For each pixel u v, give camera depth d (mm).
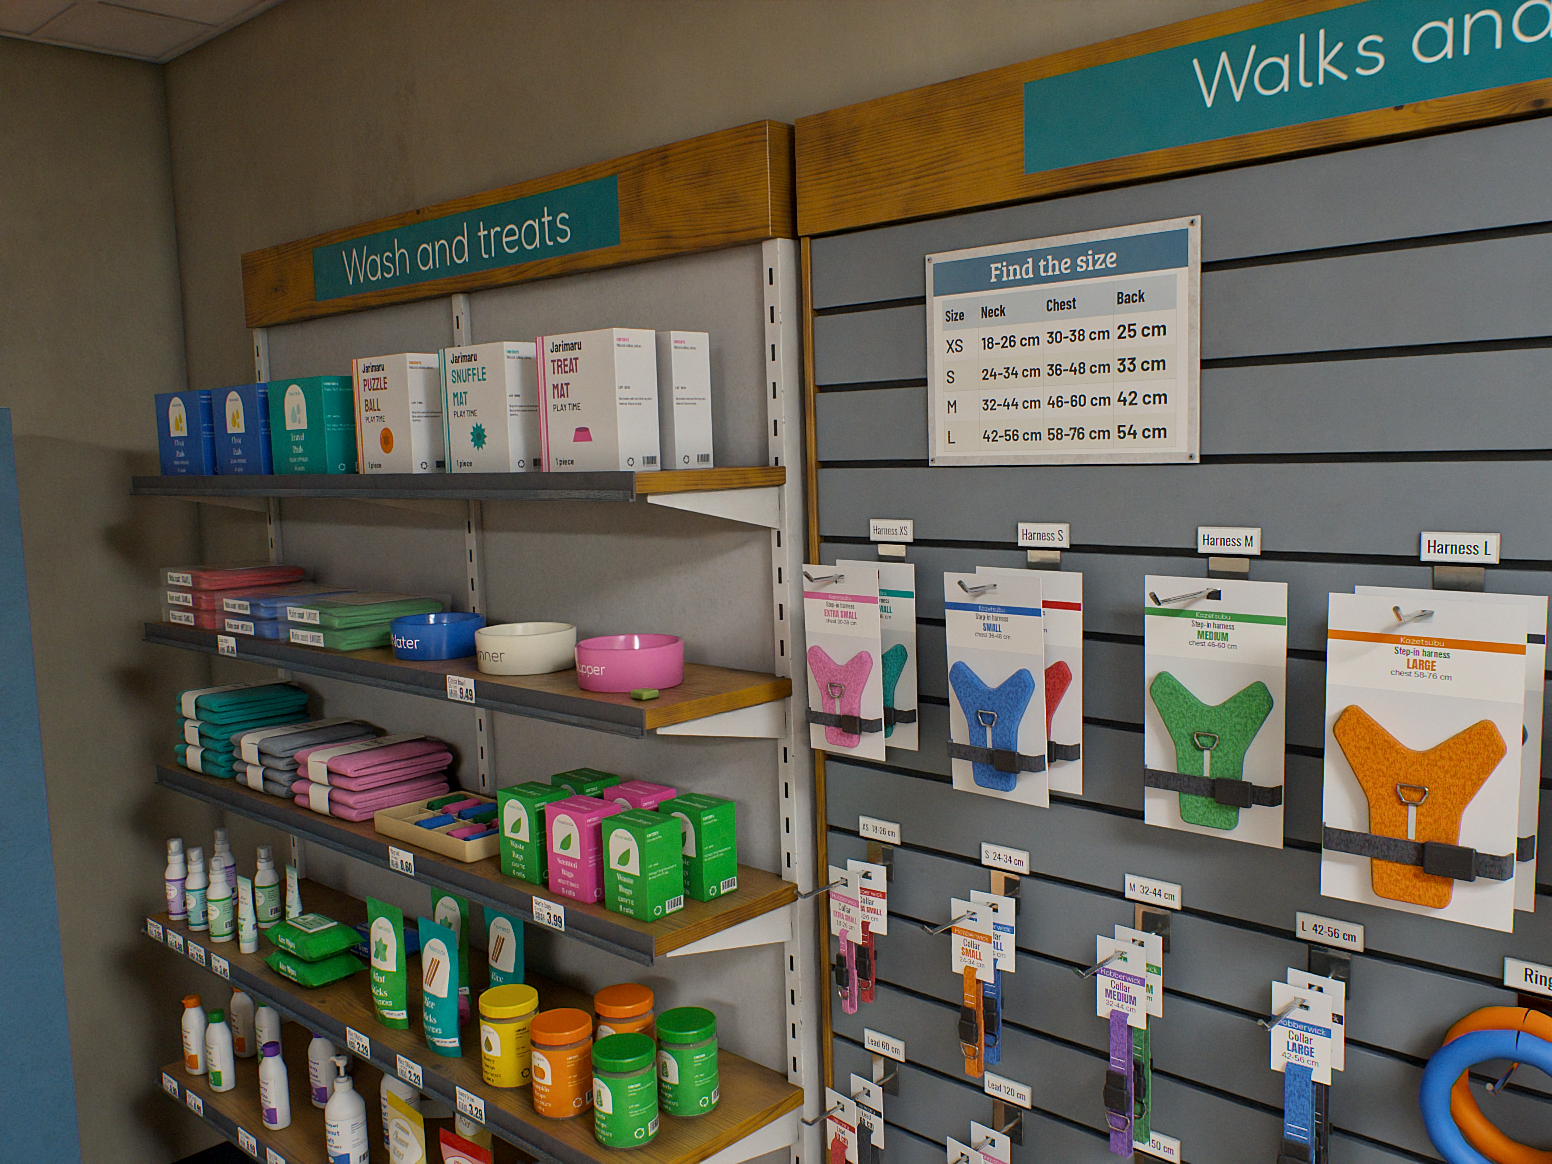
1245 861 1431
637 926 1713
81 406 2990
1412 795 1193
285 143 2730
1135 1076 1476
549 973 2318
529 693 1791
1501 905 1171
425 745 2344
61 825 3008
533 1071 1837
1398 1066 1342
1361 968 1357
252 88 2800
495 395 1845
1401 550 1289
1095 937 1569
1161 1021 1520
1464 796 1166
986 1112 1706
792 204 1777
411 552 2482
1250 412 1376
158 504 3125
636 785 1930
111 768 3081
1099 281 1472
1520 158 1185
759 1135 1851
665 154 1868
